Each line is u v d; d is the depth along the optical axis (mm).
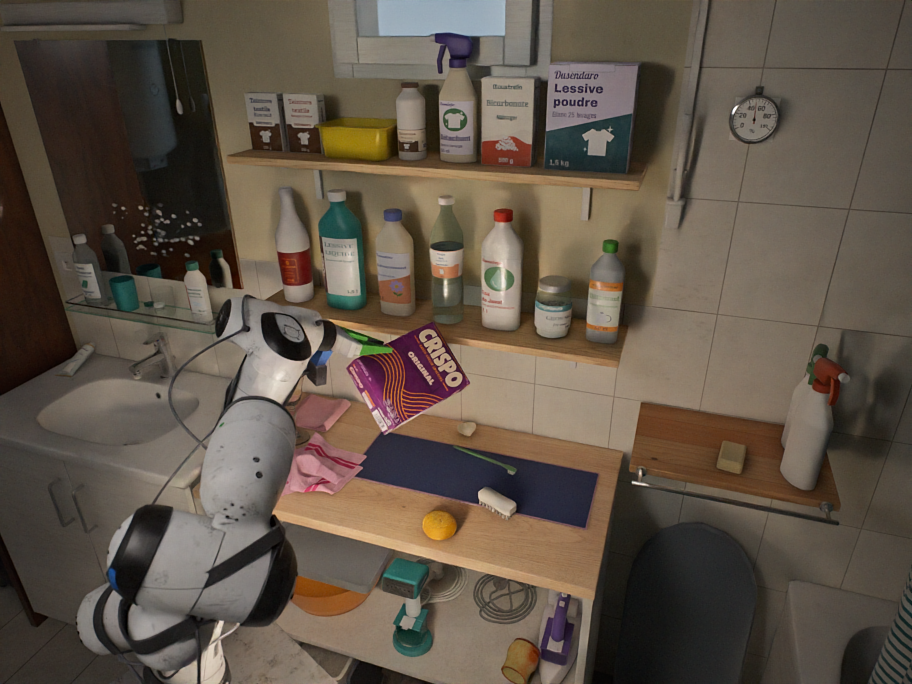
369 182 1557
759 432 1443
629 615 1751
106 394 2010
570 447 1652
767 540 1617
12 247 1920
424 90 1417
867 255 1267
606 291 1345
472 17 1288
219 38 1526
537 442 1673
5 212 1885
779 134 1228
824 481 1288
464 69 1266
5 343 1941
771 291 1356
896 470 1432
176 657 764
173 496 1594
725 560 1616
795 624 1506
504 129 1269
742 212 1309
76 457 1642
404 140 1343
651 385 1540
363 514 1434
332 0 1354
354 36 1371
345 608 1733
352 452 1636
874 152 1190
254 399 891
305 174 1606
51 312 2072
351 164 1341
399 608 1782
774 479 1296
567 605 1598
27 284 1981
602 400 1602
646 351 1507
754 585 1613
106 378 2001
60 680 2011
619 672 1813
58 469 1712
